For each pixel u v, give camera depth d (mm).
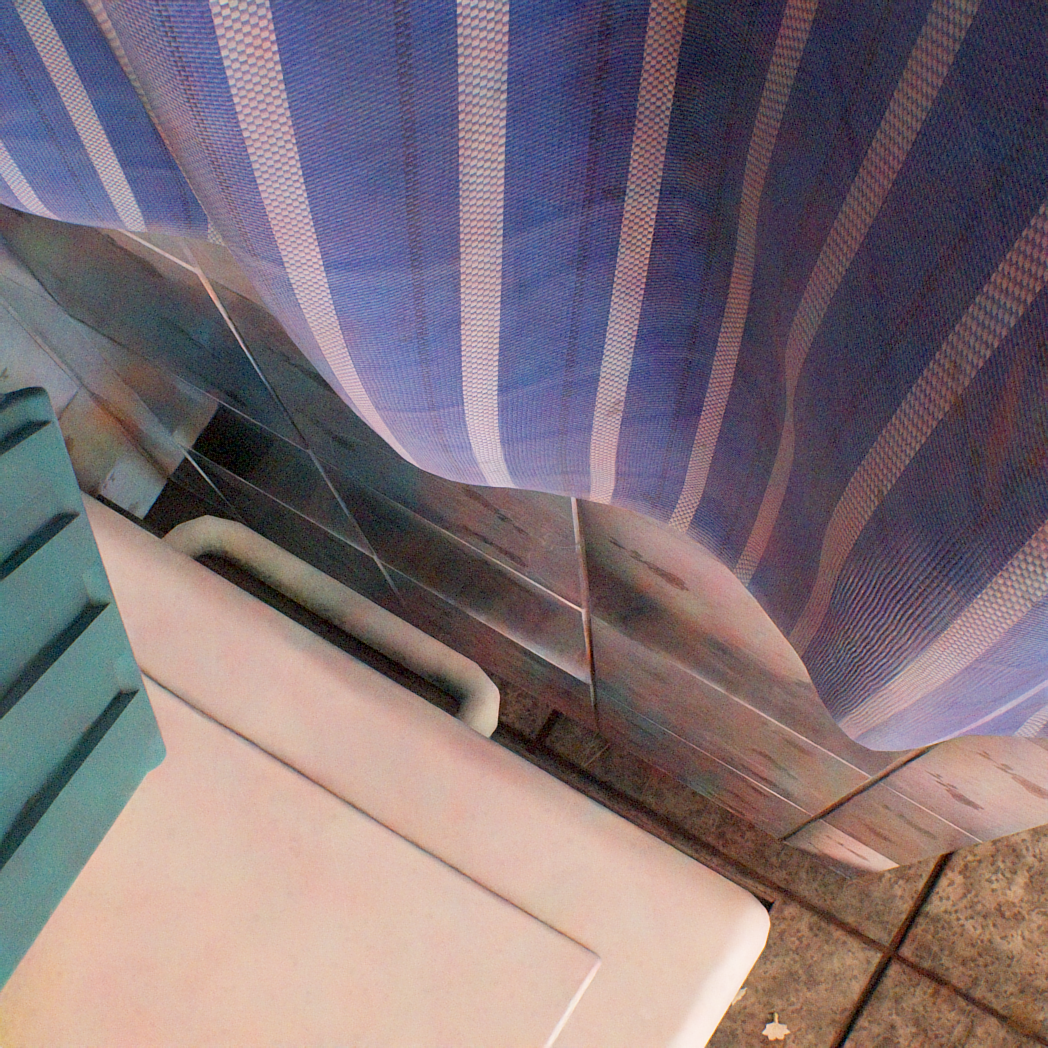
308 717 509
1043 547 160
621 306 326
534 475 414
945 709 267
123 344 819
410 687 913
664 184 285
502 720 1225
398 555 955
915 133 178
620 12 235
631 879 492
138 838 501
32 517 89
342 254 268
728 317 323
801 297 240
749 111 245
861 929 1173
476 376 334
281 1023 486
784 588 405
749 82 239
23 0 338
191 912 495
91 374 988
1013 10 145
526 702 1224
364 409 356
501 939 488
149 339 764
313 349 316
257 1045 485
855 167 202
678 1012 482
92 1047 488
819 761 791
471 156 256
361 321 295
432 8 215
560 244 297
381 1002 486
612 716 1075
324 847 497
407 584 1050
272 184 240
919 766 666
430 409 347
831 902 1178
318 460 810
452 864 496
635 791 1205
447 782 502
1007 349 159
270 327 601
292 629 519
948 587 191
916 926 1170
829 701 394
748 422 359
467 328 312
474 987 485
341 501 896
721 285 313
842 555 241
